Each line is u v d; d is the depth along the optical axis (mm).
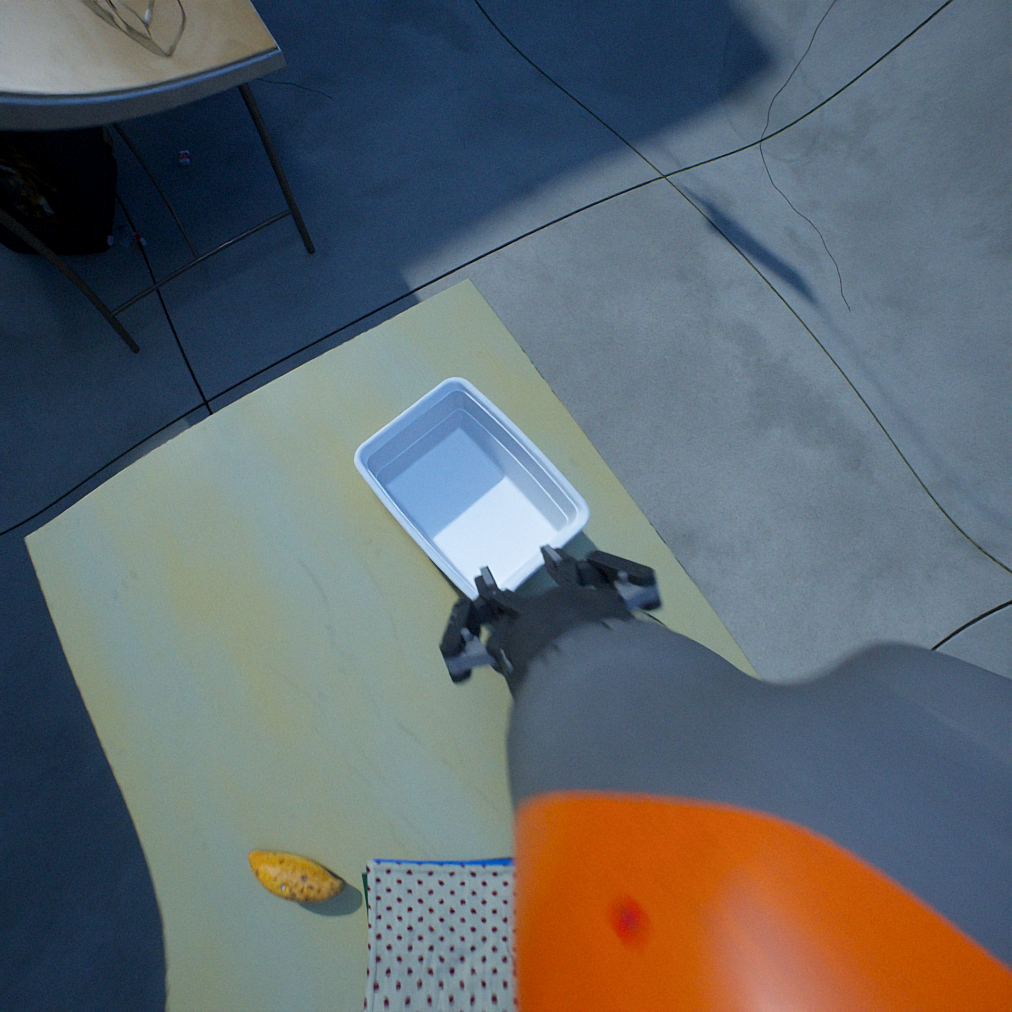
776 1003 82
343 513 717
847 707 121
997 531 1505
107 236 1747
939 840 93
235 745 635
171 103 993
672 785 121
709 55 2082
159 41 994
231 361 1628
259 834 605
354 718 647
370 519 716
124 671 655
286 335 1654
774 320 1694
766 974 84
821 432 1586
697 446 1566
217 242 1761
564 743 167
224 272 1723
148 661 660
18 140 1449
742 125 1976
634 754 140
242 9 1026
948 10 2049
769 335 1677
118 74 968
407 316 802
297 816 613
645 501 1518
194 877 587
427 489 726
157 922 1205
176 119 1947
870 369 1657
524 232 1772
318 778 627
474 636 331
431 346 788
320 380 771
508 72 2038
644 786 127
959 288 1756
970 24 2027
